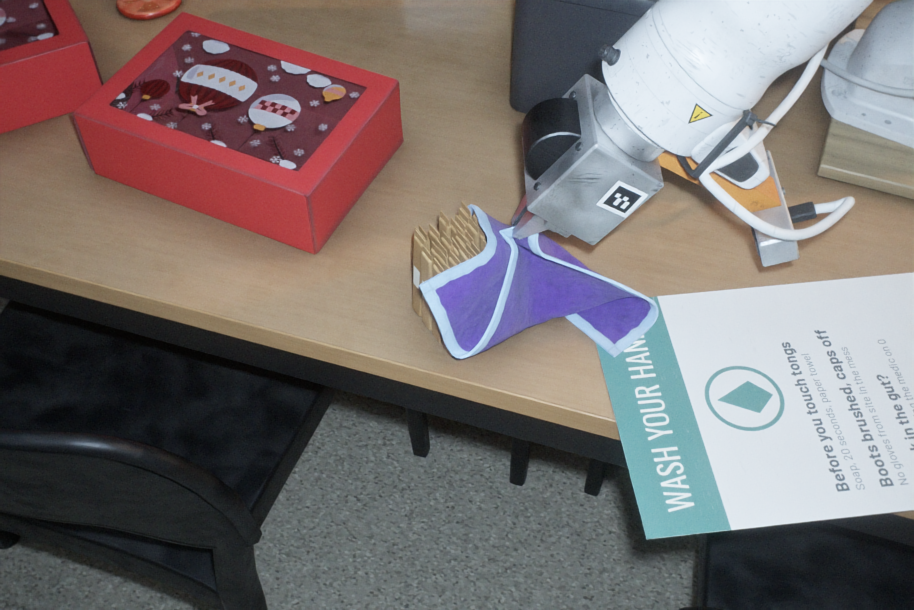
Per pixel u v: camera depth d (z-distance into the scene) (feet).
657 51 2.012
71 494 2.502
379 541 4.938
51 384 3.705
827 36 1.930
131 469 2.357
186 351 3.808
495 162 3.104
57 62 3.087
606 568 4.860
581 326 2.699
